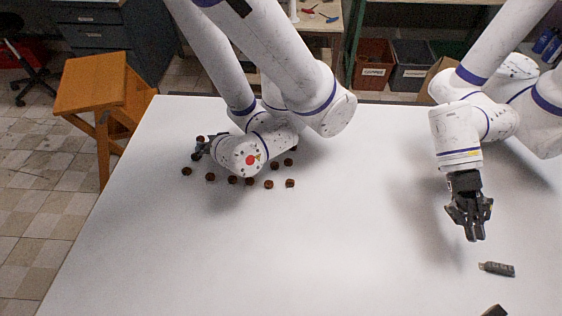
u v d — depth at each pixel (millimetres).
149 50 2127
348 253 839
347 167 1032
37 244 1609
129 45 1921
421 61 2477
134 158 1057
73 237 1634
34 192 1818
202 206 935
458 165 717
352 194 963
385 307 751
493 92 942
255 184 987
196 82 2512
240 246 852
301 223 898
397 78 2318
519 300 762
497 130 754
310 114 827
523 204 940
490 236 872
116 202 943
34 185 1851
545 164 1041
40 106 2318
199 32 638
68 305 754
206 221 902
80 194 1809
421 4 2284
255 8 505
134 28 1926
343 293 772
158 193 965
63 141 2085
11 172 1914
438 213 920
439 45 2452
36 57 2578
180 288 780
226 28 528
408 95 2406
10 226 1675
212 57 698
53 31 2673
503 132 767
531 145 867
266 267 814
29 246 1602
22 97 2386
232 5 479
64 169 1930
